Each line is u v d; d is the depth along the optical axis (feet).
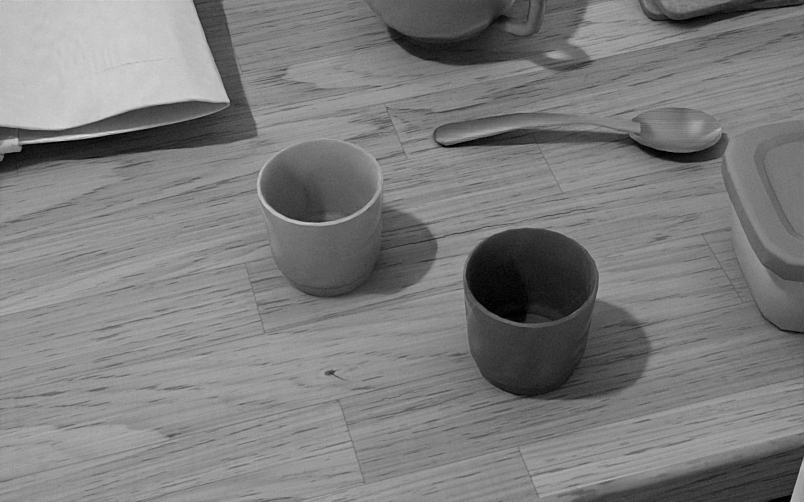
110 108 2.110
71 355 1.906
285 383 1.864
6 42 2.169
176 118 2.138
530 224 2.052
